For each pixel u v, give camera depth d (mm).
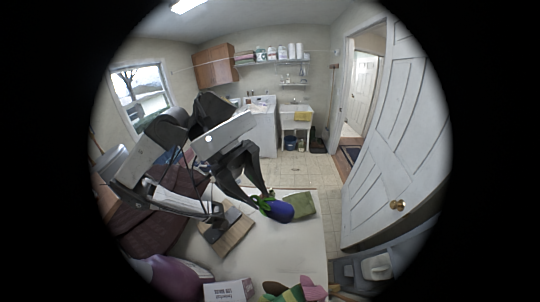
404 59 321
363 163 930
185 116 191
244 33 1517
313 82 1947
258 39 1579
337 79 1516
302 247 348
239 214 463
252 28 1454
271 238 392
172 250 310
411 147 351
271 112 1655
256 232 416
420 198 237
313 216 451
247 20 1160
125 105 713
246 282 217
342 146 2294
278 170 1923
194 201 313
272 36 1528
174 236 285
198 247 346
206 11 719
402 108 417
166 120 145
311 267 280
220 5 684
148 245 223
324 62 1685
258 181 216
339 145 2334
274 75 1970
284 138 2340
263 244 373
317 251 325
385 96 595
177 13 509
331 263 742
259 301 154
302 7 851
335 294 289
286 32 1458
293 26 1373
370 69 1759
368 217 611
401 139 440
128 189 152
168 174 543
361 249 749
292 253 334
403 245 218
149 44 738
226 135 129
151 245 227
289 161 2084
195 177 538
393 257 204
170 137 157
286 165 2005
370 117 2145
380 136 674
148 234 261
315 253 320
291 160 2101
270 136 1902
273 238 391
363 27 607
